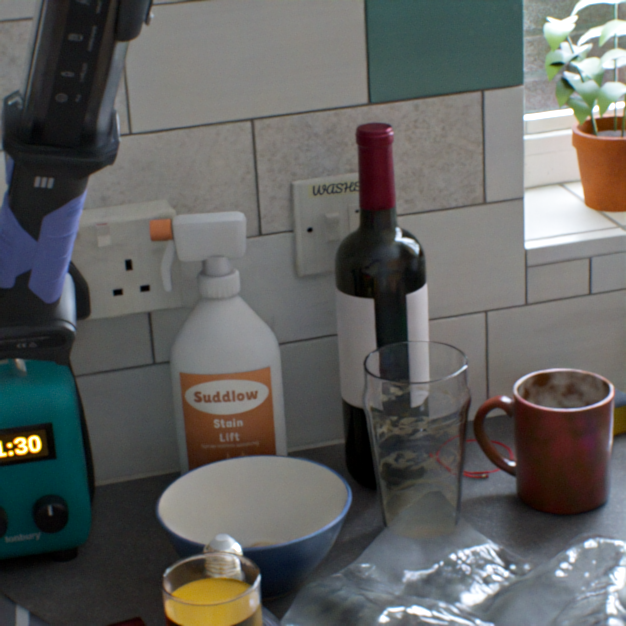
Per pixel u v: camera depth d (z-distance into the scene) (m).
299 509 1.304
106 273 1.321
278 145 1.361
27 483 1.262
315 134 1.367
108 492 1.414
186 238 1.280
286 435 1.461
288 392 1.446
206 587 1.032
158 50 1.306
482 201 1.431
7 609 1.242
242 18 1.315
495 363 1.493
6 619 1.228
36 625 1.218
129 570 1.291
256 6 1.314
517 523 1.326
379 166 1.293
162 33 1.302
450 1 1.357
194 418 1.326
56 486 1.268
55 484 1.267
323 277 1.416
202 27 1.309
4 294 0.961
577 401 1.370
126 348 1.390
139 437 1.423
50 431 1.250
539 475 1.324
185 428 1.334
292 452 1.466
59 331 0.976
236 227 1.277
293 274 1.407
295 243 1.390
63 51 0.826
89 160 0.876
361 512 1.357
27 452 1.252
